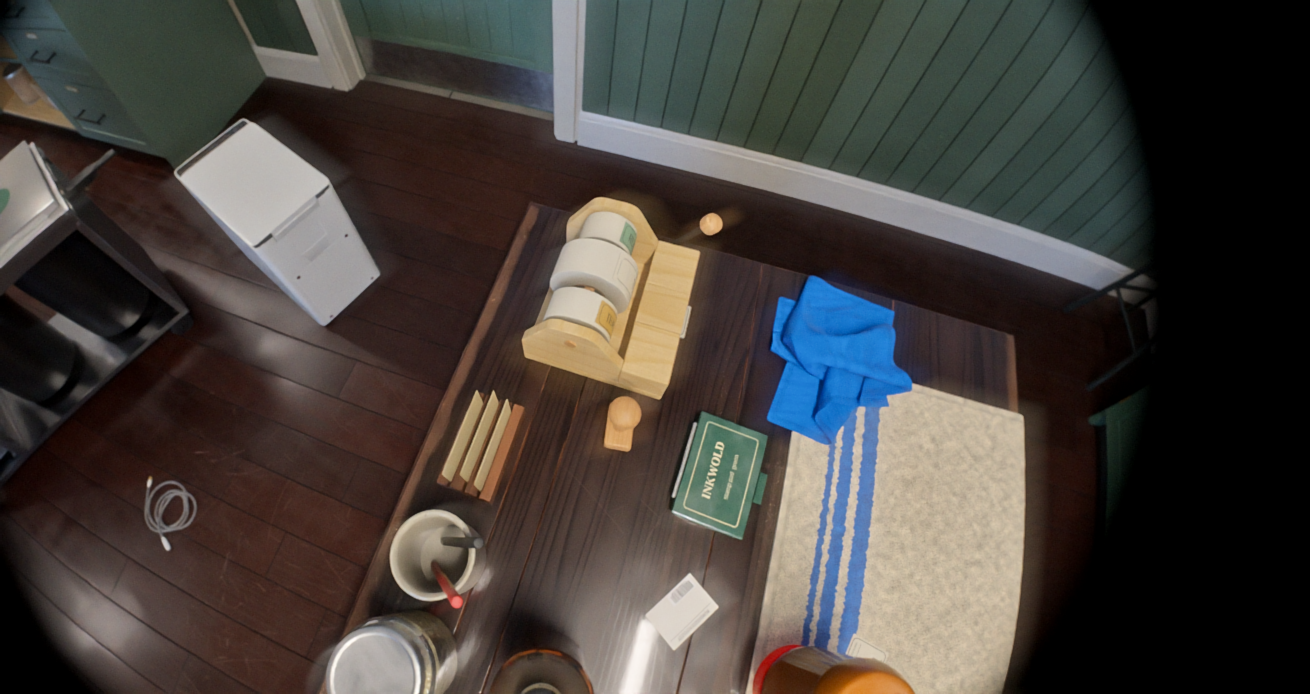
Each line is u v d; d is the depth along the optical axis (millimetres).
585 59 1678
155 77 1729
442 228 1827
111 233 1397
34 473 1416
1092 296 1505
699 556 504
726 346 610
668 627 473
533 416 577
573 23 1571
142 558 1313
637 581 494
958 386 578
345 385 1557
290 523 1368
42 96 1998
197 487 1413
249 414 1516
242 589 1284
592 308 519
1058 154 1336
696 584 491
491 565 504
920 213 1714
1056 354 1545
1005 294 1657
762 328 620
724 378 592
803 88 1502
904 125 1475
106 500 1387
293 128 2085
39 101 2103
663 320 571
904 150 1545
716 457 532
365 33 2025
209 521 1367
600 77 1719
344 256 1536
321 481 1423
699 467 528
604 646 467
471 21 1835
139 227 1865
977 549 487
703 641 467
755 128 1683
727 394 583
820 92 1492
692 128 1771
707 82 1600
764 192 1877
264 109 2148
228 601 1268
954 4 1144
